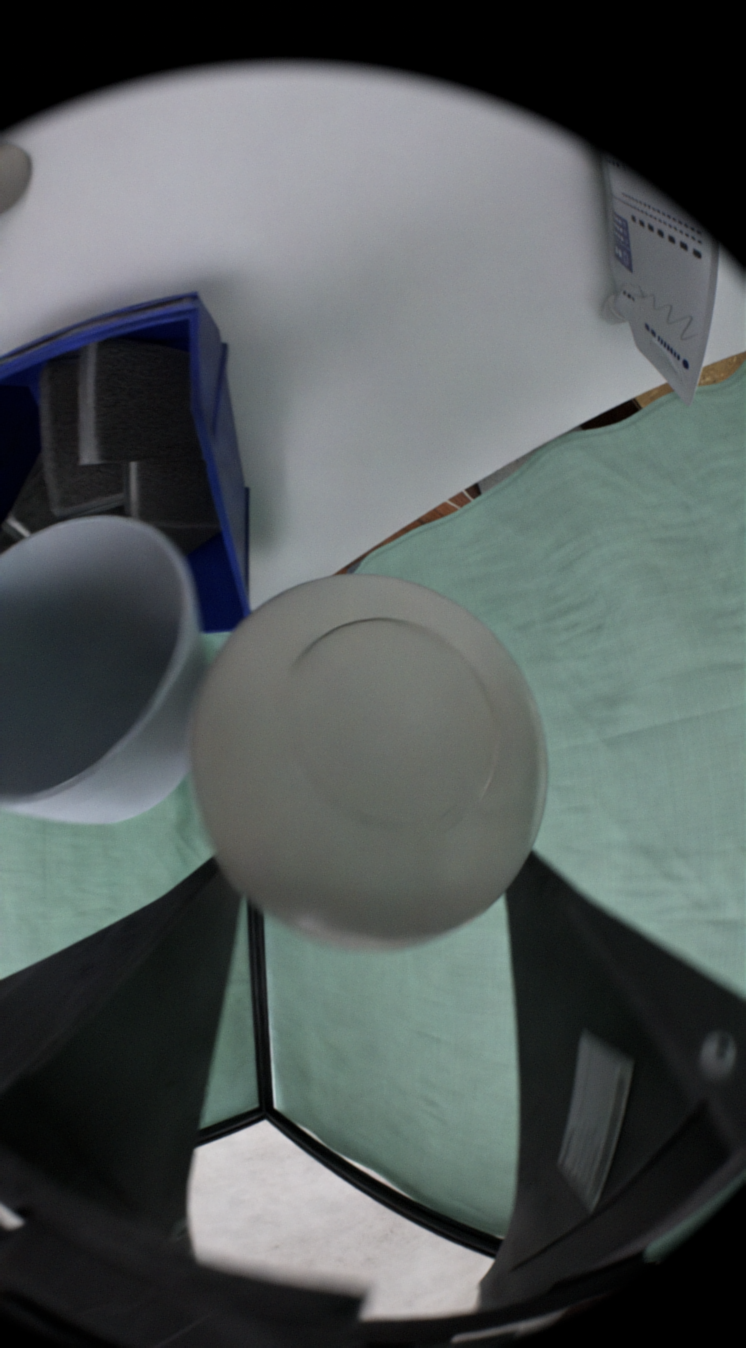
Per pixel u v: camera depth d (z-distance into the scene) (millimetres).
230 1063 485
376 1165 326
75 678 126
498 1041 262
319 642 73
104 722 127
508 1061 248
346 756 64
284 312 180
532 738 67
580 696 263
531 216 81
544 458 271
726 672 162
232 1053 493
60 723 122
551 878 60
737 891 135
